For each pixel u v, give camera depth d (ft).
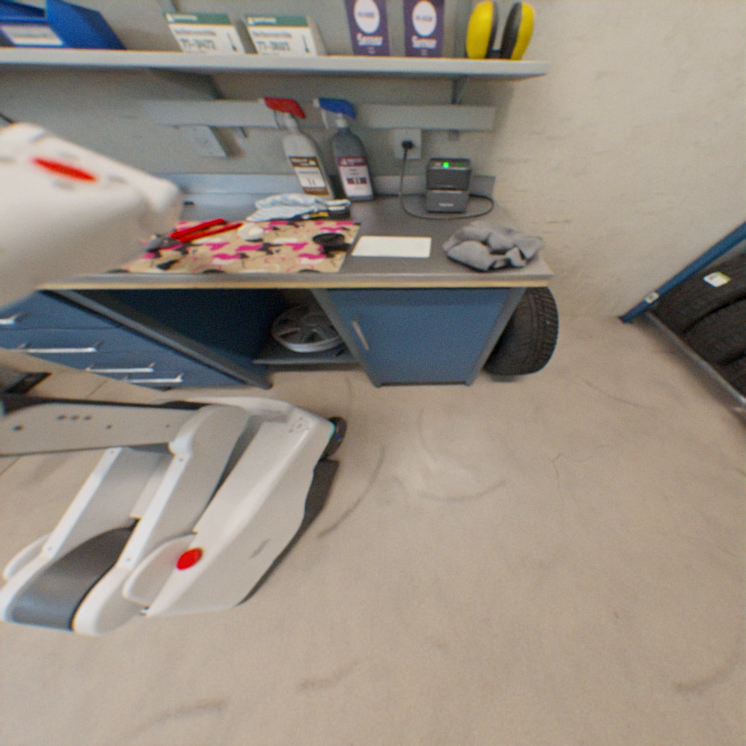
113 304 1.918
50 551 1.478
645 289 4.548
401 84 2.031
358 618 2.154
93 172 0.638
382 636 2.083
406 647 2.043
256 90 2.040
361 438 3.310
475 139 2.387
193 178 2.592
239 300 3.234
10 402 1.031
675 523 2.678
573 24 1.776
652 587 2.318
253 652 2.014
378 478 2.960
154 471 1.949
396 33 1.791
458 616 2.170
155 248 1.676
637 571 2.397
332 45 1.834
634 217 3.197
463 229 1.646
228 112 2.081
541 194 2.891
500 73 1.546
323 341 3.438
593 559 2.456
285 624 2.124
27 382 3.787
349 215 2.212
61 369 4.081
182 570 1.560
